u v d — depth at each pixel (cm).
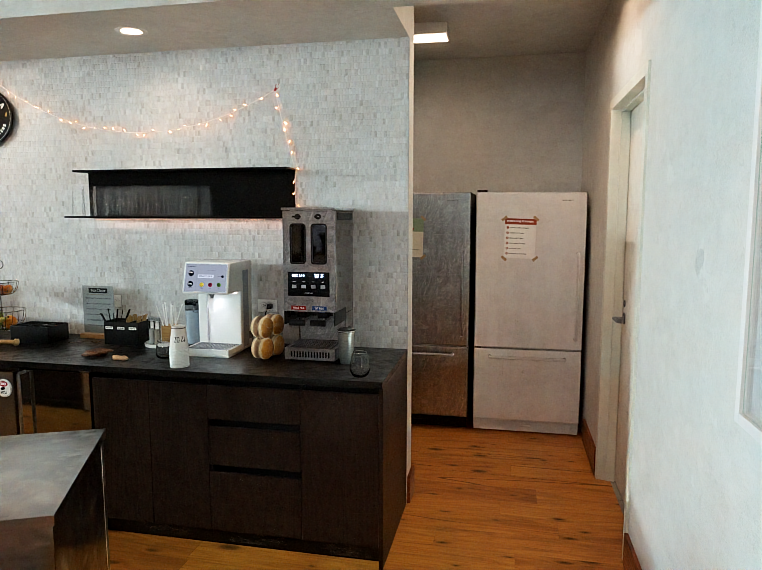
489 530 307.2
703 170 181.2
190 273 306.0
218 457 282.8
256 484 280.4
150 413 287.4
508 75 488.4
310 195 327.6
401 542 295.8
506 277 431.3
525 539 298.6
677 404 202.5
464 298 438.9
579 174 485.9
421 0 255.5
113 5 265.9
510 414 441.4
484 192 428.8
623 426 340.9
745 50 150.3
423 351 449.2
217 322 321.3
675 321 207.5
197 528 296.7
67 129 352.2
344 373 275.6
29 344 335.3
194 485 286.9
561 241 421.2
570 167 486.7
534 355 433.4
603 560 280.2
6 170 363.4
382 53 311.8
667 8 227.3
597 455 365.1
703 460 174.7
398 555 284.5
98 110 347.0
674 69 215.9
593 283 405.9
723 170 164.2
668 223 219.6
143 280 353.1
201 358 303.8
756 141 130.2
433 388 450.7
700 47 186.5
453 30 419.7
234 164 334.2
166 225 346.4
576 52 475.4
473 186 503.4
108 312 339.4
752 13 146.3
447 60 496.5
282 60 322.5
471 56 488.7
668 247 218.8
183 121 337.4
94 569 224.4
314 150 324.4
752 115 145.2
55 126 353.6
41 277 366.6
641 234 260.1
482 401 444.5
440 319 444.0
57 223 360.3
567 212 418.3
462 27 412.9
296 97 323.2
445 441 428.3
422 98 503.8
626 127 340.7
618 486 350.7
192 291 304.8
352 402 266.7
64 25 288.7
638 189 316.6
